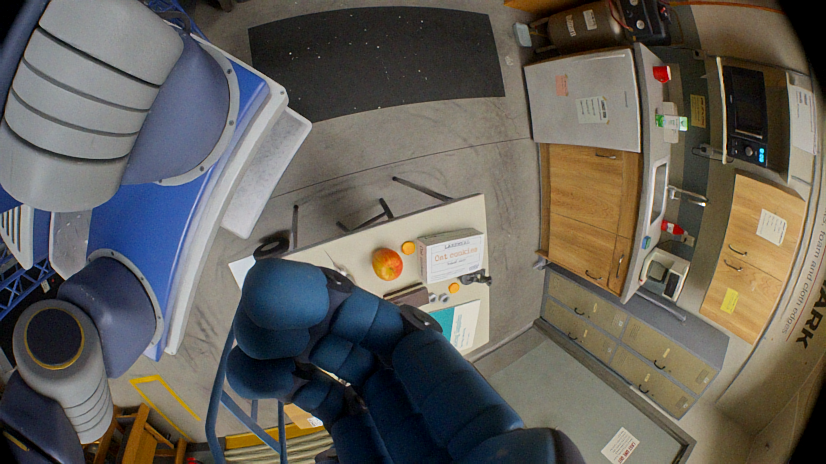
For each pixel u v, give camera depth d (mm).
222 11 729
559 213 1623
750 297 418
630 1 575
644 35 648
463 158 1480
